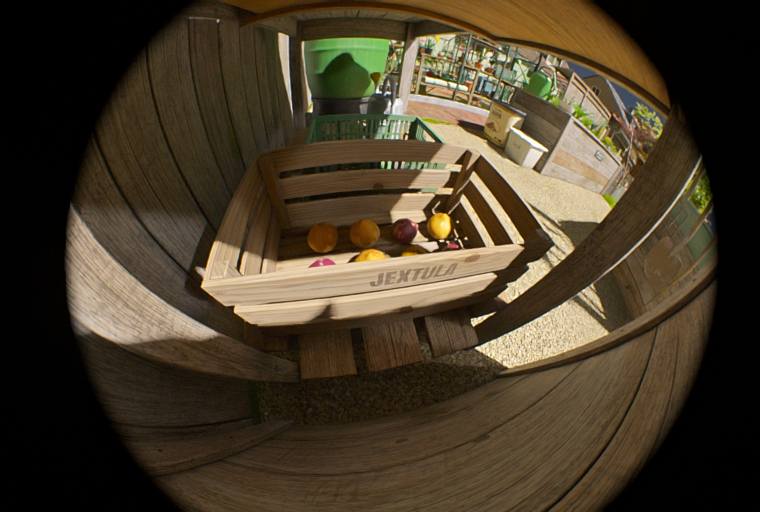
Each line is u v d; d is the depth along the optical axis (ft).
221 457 0.327
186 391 0.538
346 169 1.992
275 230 1.362
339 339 1.159
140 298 0.225
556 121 3.595
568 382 0.622
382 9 0.542
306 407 1.403
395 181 1.498
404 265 0.666
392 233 1.532
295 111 2.557
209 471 0.193
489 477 0.264
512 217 1.129
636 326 0.440
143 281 0.436
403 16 1.306
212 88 0.742
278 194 1.234
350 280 0.673
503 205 1.192
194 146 0.789
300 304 0.785
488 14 0.377
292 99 2.351
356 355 1.752
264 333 1.090
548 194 4.231
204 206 1.044
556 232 3.286
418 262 0.670
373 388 1.591
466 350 1.839
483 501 0.175
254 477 0.288
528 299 1.049
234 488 0.173
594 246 0.584
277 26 0.789
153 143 0.385
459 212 1.761
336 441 0.852
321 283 0.648
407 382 1.659
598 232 0.553
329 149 1.145
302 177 1.266
